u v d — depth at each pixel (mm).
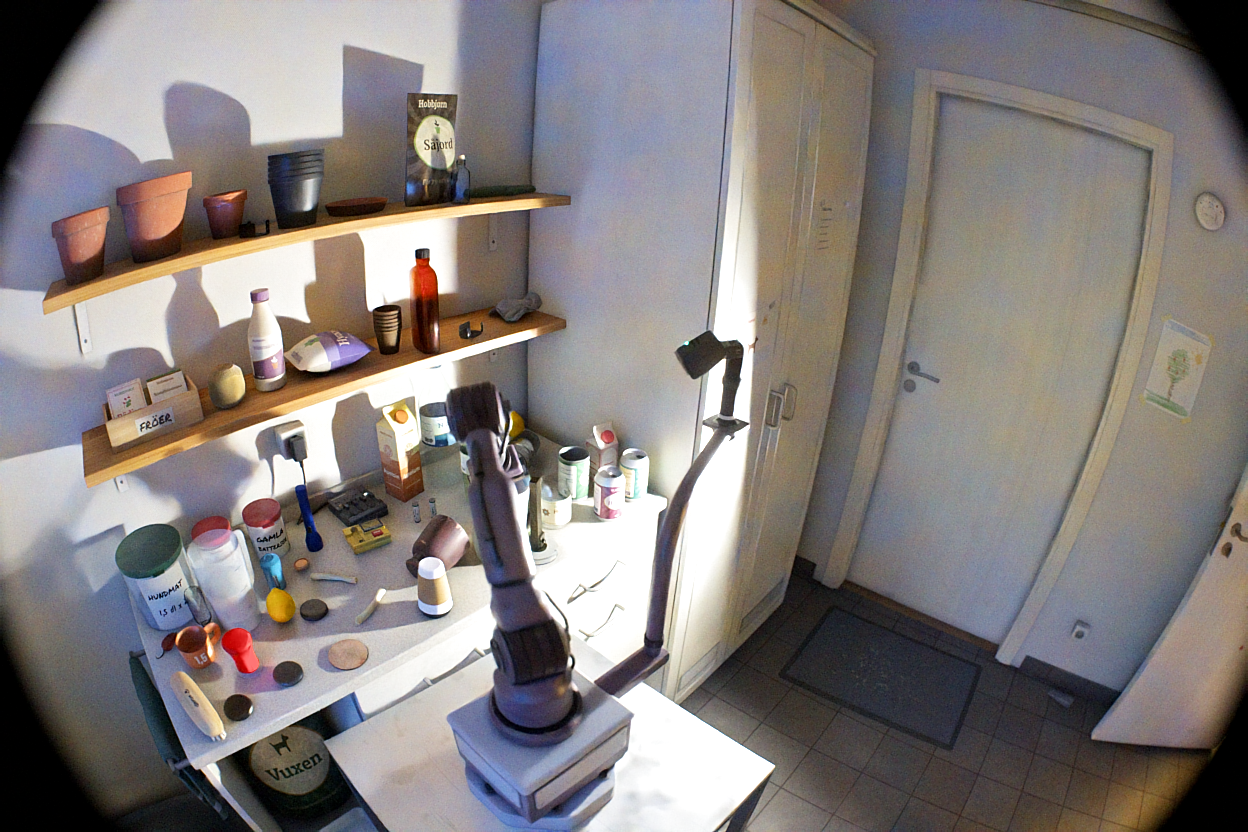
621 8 1155
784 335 1554
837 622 2303
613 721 769
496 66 1291
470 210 1158
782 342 1558
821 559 2520
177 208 737
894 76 1725
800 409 1806
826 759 1689
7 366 617
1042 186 1583
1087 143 1415
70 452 775
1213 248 1147
